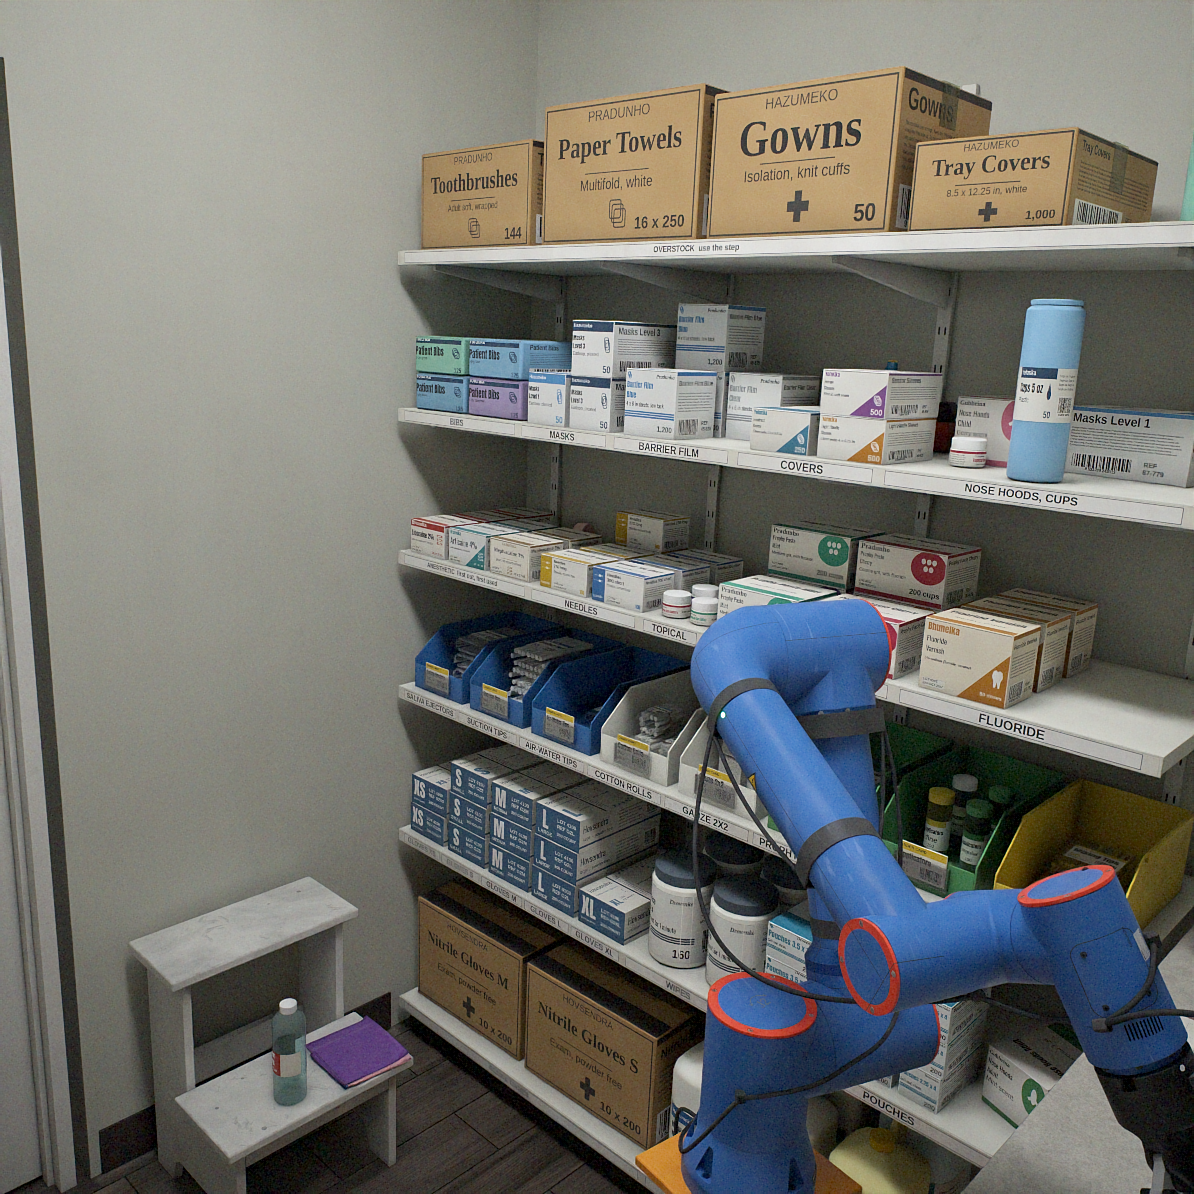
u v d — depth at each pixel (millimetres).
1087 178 1384
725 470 2245
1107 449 1536
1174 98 1589
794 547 1851
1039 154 1374
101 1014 2122
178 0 1871
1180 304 1620
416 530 2360
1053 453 1422
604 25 2304
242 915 2215
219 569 2125
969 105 1618
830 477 1610
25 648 1890
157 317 1946
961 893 1008
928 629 1554
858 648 1228
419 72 2237
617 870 2254
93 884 2060
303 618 2283
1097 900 851
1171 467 1468
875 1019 1179
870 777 1233
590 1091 2257
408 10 2192
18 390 1853
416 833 2519
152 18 1846
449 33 2271
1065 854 1601
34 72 1734
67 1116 2111
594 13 2318
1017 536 1840
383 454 2351
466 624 2533
